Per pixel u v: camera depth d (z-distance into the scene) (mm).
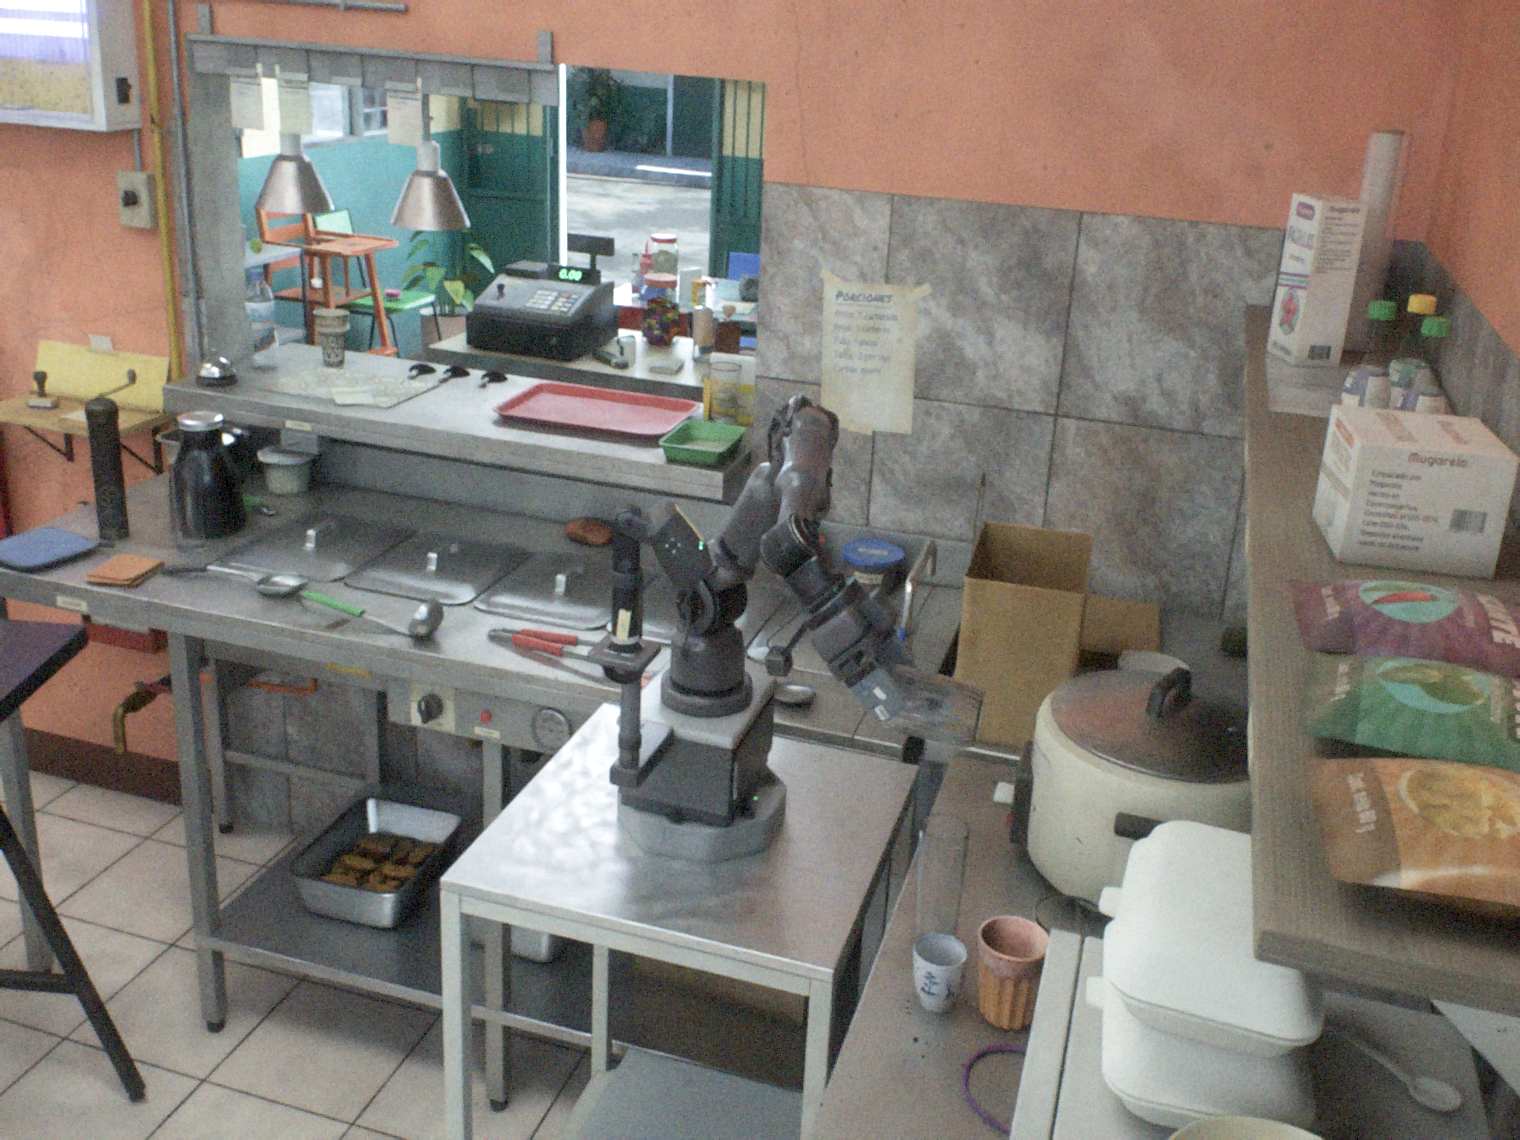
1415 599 1147
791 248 2839
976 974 1730
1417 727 971
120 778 3769
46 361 3417
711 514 3039
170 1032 2956
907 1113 1509
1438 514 1351
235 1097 2799
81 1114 2729
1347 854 840
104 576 2690
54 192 3296
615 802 2099
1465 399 1935
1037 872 1941
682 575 1421
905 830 2263
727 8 2740
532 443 2943
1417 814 849
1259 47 2501
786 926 1845
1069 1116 1110
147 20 3055
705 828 1957
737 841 1976
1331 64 2477
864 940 2447
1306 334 2138
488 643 2551
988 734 2263
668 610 2704
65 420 3244
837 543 2975
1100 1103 1125
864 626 1475
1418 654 1108
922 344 2820
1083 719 1849
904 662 1546
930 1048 1604
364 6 2926
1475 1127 1124
